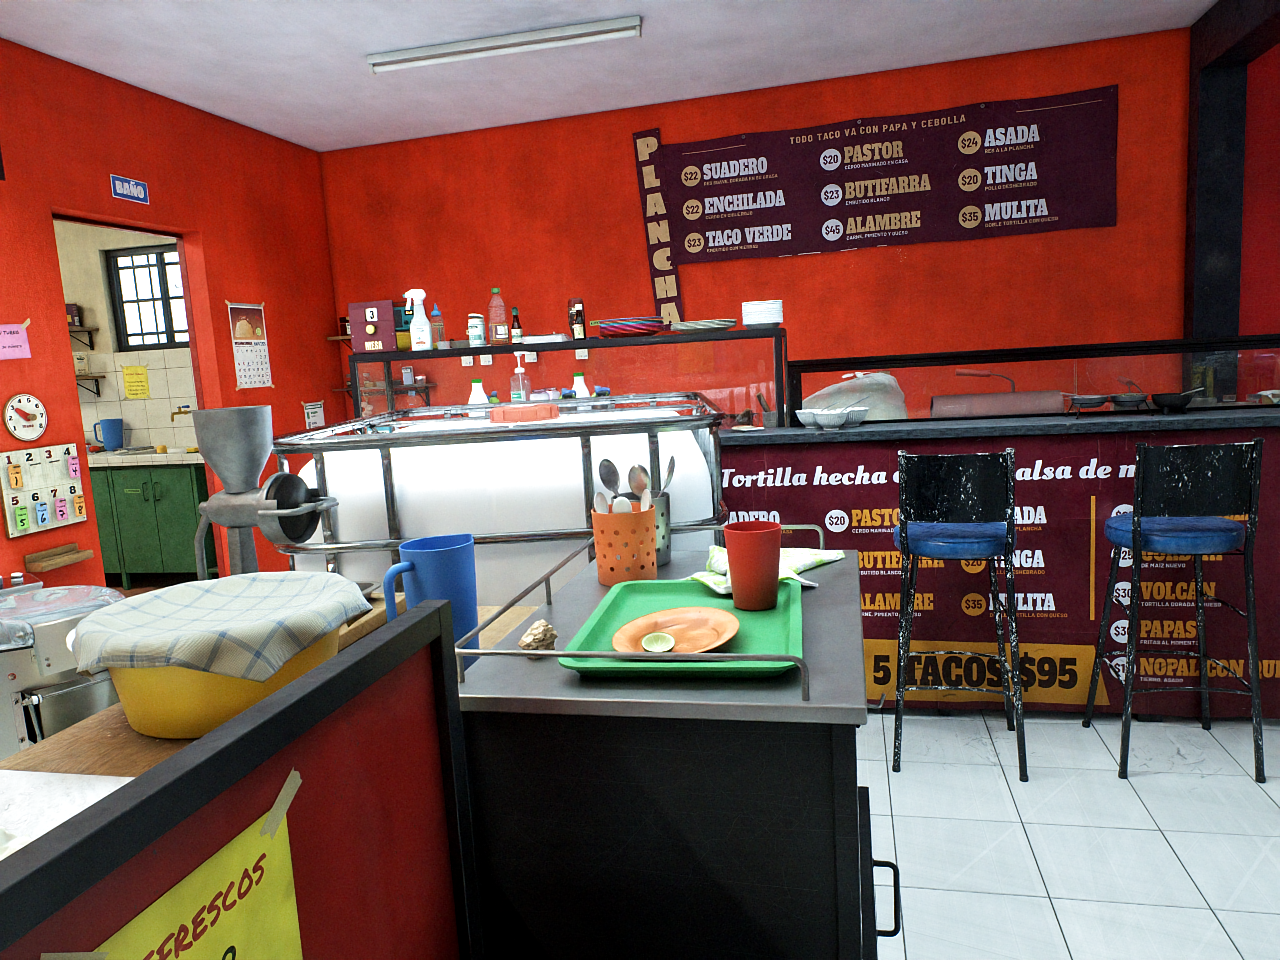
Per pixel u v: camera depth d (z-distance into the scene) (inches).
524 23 146.61
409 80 172.18
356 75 167.44
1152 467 99.51
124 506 226.92
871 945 38.60
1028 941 77.71
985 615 121.08
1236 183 165.53
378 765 32.64
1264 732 114.24
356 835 31.08
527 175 209.38
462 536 56.77
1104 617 114.52
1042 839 93.17
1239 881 84.25
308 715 27.62
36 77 145.54
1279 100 165.57
